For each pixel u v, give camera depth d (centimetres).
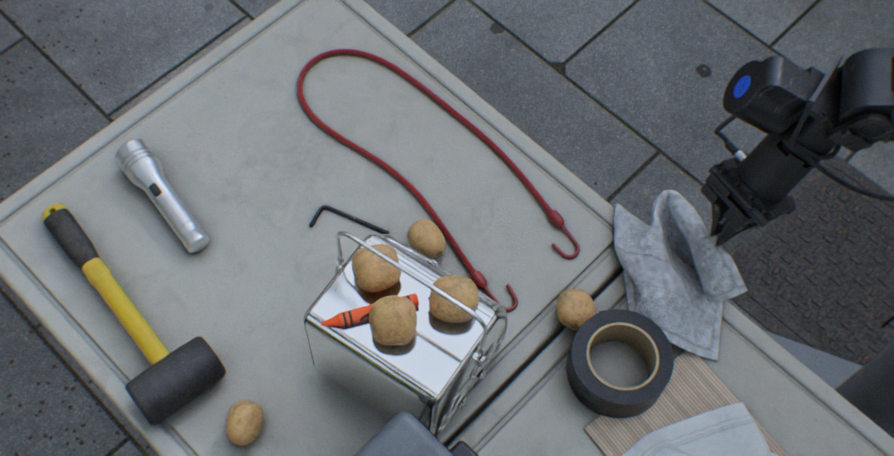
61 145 214.6
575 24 232.7
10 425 187.3
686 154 217.6
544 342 119.7
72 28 228.4
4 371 191.9
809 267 206.0
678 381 117.2
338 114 132.9
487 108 134.0
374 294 102.8
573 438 114.2
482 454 113.1
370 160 129.9
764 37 232.3
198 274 122.1
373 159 129.2
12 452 185.0
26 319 196.9
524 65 227.0
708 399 116.4
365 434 113.8
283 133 131.4
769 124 97.6
